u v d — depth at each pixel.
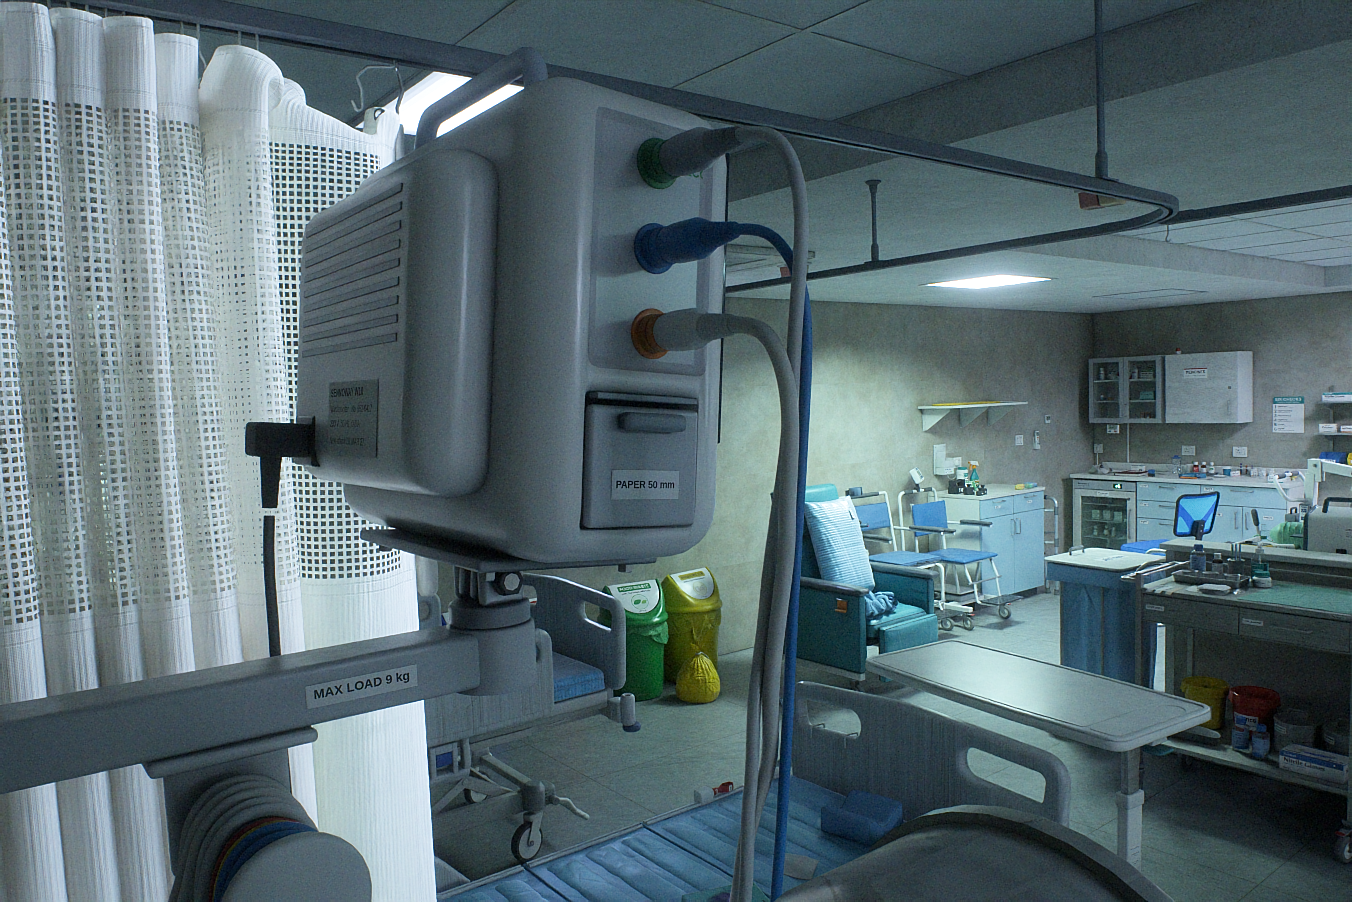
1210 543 4.380
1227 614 3.706
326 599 0.944
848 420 7.204
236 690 0.471
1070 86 2.253
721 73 2.373
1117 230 2.348
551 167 0.443
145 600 0.824
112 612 0.807
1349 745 3.392
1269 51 1.910
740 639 6.616
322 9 1.887
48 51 0.768
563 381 0.446
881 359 7.408
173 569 0.830
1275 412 8.015
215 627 0.861
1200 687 4.064
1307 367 7.803
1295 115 2.334
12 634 0.756
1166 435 8.768
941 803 2.550
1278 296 7.881
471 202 0.451
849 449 7.220
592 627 3.876
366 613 0.959
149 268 0.812
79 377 0.792
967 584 6.945
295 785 0.906
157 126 0.838
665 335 0.453
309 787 0.920
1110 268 5.520
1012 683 2.683
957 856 0.093
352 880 0.413
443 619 5.028
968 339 8.067
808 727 2.947
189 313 0.846
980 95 2.447
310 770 0.922
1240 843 3.590
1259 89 2.113
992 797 2.423
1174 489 8.168
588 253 0.449
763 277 5.421
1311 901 3.162
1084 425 9.220
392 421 0.465
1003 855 0.093
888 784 2.694
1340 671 3.905
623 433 0.460
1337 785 3.455
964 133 2.493
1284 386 7.951
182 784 0.475
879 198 3.249
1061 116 2.299
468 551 0.513
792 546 0.405
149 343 0.853
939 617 6.588
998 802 2.409
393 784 0.989
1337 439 7.664
